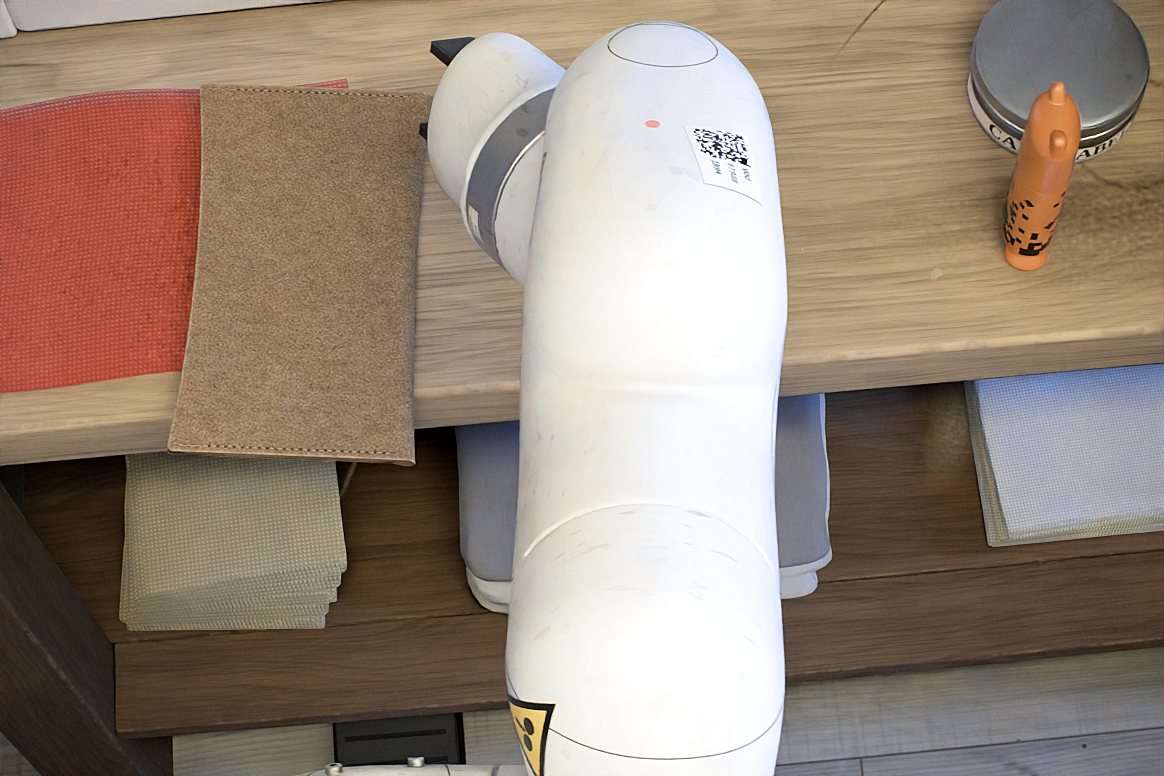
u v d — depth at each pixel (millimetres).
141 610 1576
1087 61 1077
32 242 1102
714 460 700
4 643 1406
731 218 726
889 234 1085
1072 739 1801
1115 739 1799
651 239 713
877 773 1798
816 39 1129
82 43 1147
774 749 661
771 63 1125
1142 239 1079
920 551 1636
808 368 1069
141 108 1128
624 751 641
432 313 1079
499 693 1609
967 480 1655
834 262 1081
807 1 1138
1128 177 1092
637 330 711
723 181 736
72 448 1087
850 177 1098
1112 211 1085
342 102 1100
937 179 1096
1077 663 1825
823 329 1068
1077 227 1083
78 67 1141
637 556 657
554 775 655
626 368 718
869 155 1102
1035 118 992
